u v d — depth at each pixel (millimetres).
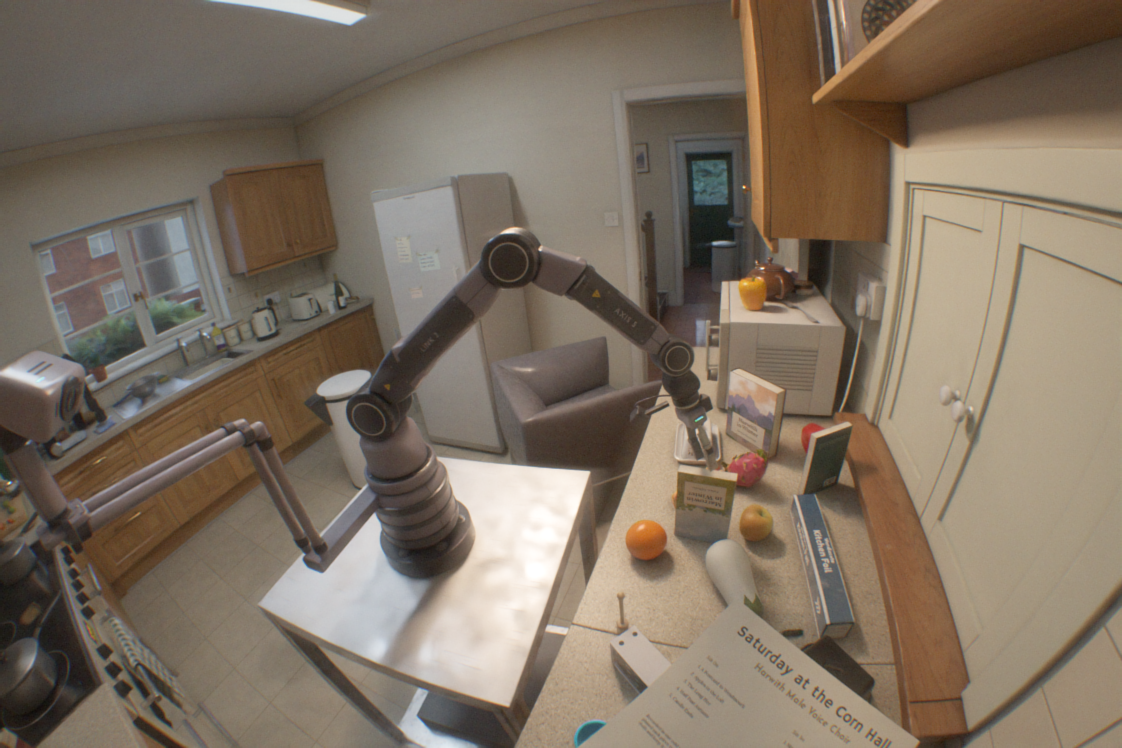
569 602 1601
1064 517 240
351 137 2809
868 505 668
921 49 313
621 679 526
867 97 609
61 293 1501
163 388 1950
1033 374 334
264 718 1031
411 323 2448
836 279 1294
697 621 601
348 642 593
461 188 2058
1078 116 195
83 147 1373
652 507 873
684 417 657
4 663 254
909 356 737
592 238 2520
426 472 717
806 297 1210
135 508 1567
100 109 1193
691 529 764
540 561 763
